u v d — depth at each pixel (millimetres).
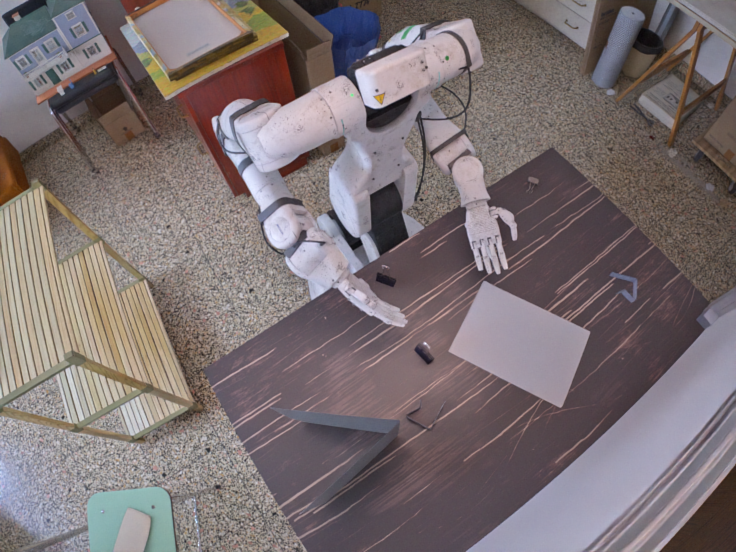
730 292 982
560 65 2572
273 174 968
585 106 2413
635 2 2275
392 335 1103
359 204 1079
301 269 935
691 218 2064
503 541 776
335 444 996
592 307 1108
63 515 1581
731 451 417
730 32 1579
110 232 2180
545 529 680
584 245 1187
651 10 2429
